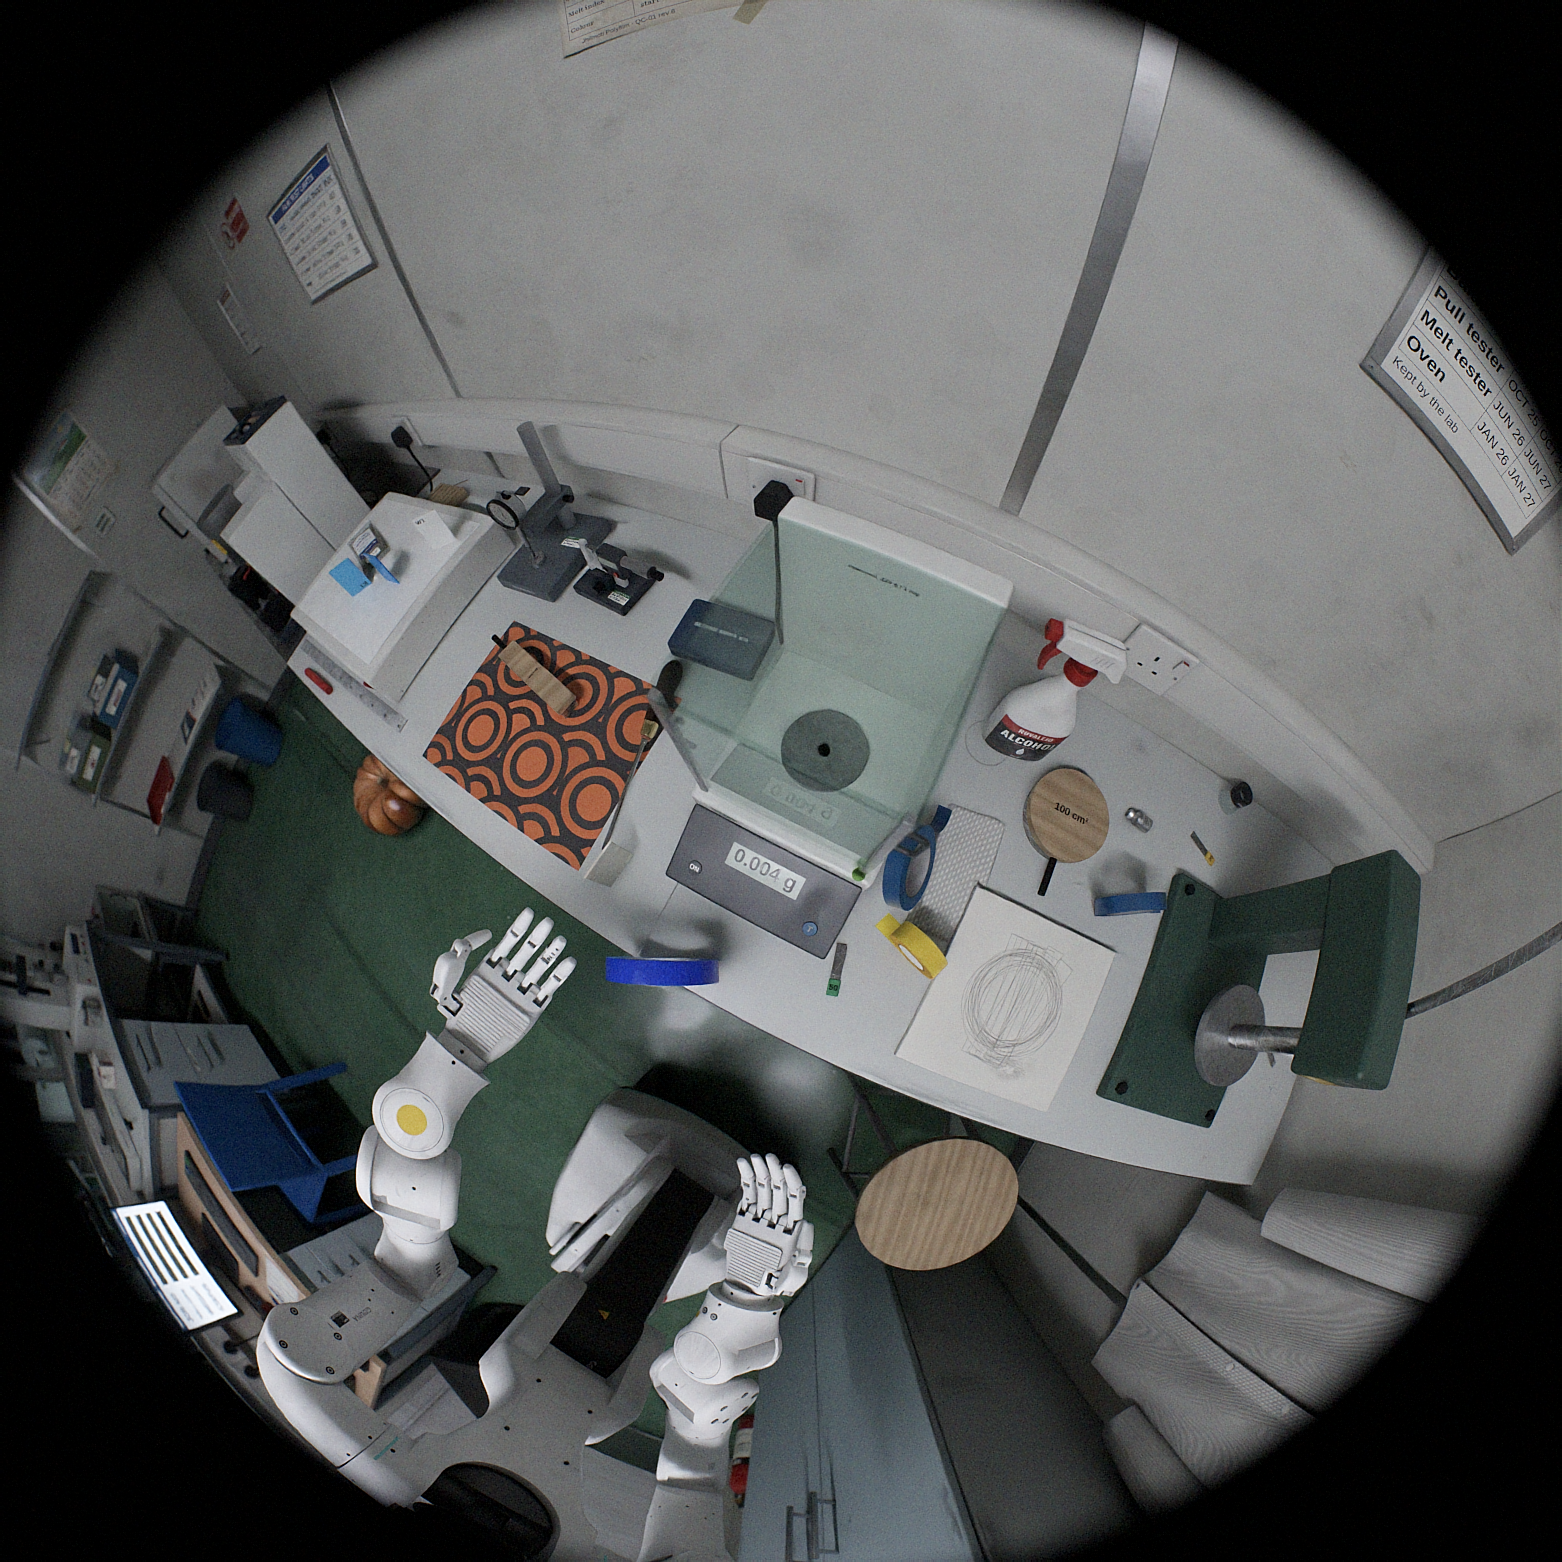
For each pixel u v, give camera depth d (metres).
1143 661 0.480
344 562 0.592
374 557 0.582
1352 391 0.127
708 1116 1.251
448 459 0.860
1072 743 0.637
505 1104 1.239
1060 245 0.195
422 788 0.634
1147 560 0.423
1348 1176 0.225
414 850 1.514
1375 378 0.099
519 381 0.573
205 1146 0.400
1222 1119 0.443
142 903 0.962
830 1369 0.557
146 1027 0.567
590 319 0.433
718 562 0.742
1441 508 0.118
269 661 1.609
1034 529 0.472
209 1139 0.430
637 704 0.665
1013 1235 0.884
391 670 0.636
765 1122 1.244
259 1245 0.373
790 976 0.553
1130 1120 0.466
